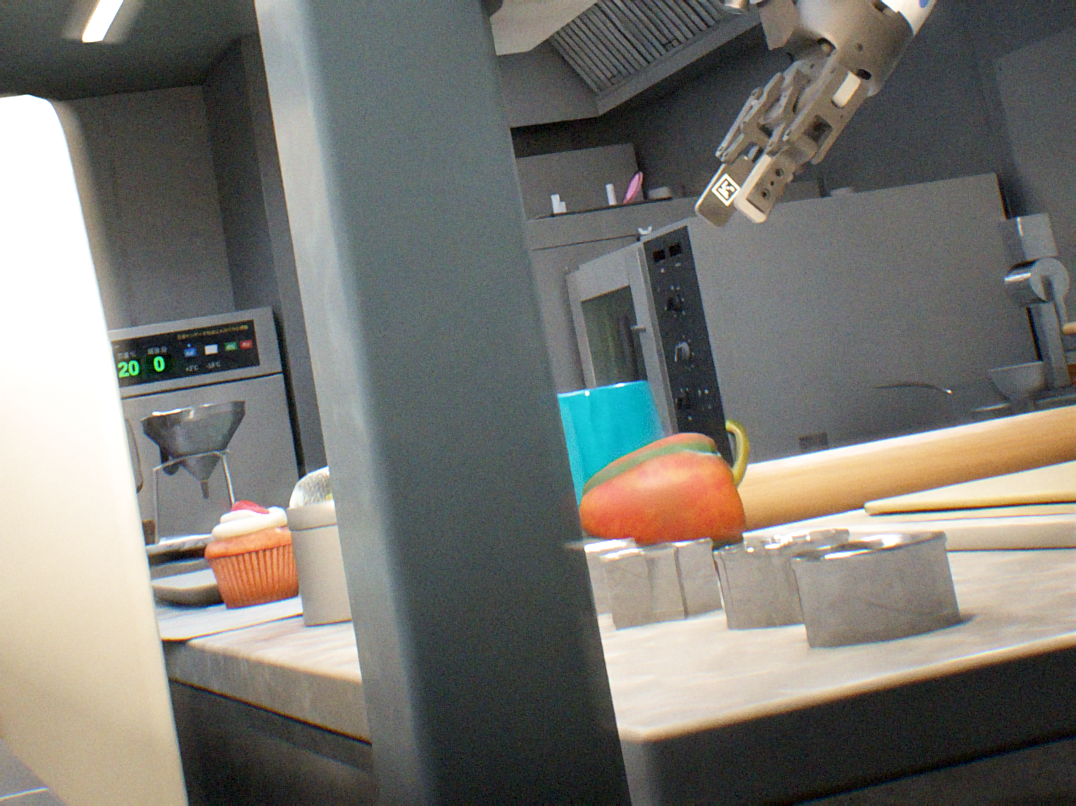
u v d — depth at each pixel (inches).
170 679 57.79
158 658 33.32
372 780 36.80
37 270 35.91
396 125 20.83
